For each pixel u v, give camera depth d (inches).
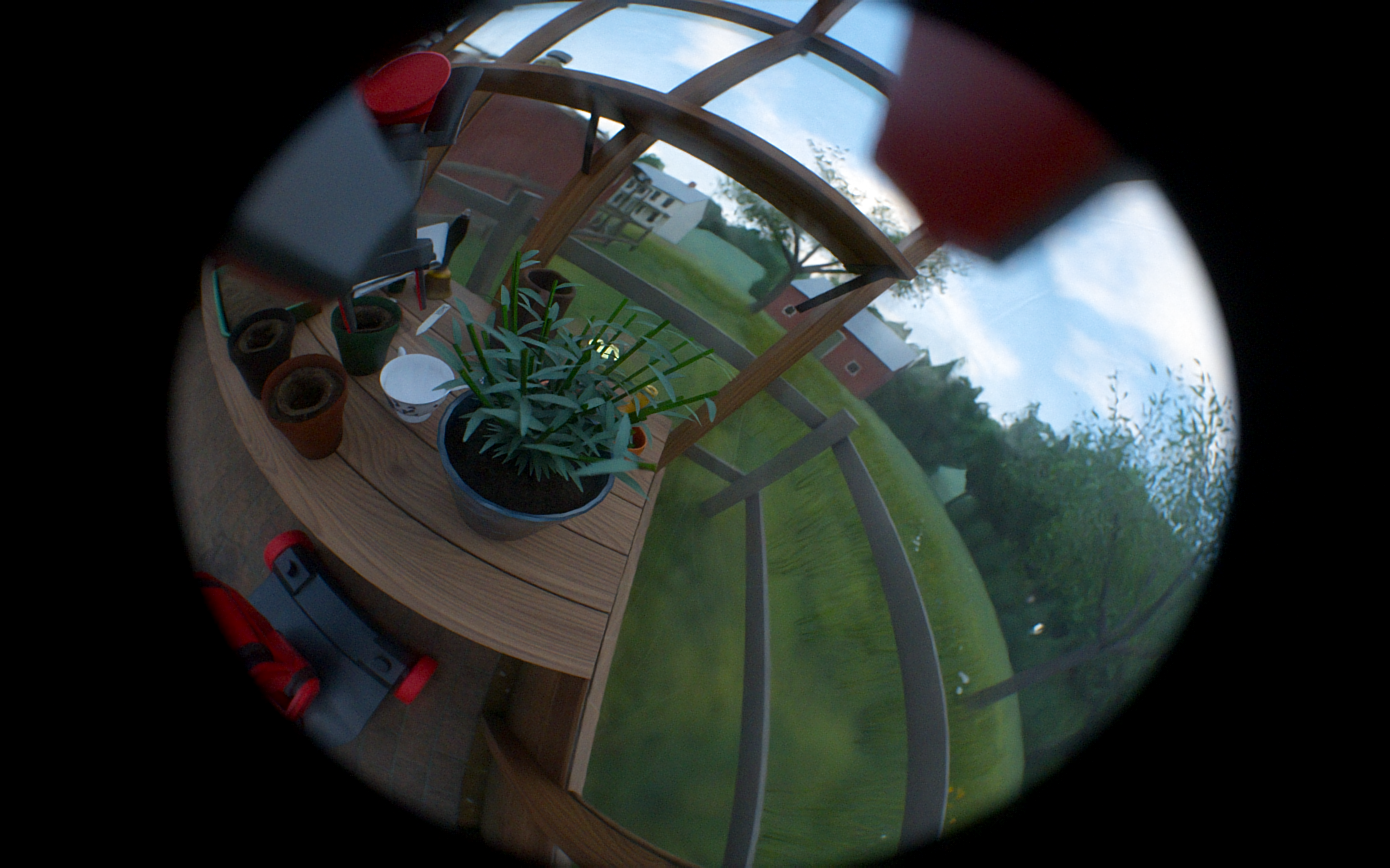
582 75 4.62
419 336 13.98
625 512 17.08
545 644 8.64
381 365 10.51
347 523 5.94
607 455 11.68
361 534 6.23
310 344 6.86
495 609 8.49
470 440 8.45
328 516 5.32
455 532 9.64
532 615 9.35
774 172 10.16
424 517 8.96
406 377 10.76
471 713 13.20
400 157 2.24
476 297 20.58
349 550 5.40
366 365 9.23
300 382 4.65
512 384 5.37
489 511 7.05
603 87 5.72
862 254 13.46
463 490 6.56
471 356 16.60
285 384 3.84
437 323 15.75
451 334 16.25
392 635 13.71
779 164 8.93
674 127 9.46
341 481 6.57
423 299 7.86
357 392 8.99
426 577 7.37
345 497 6.41
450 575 8.20
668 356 8.02
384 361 10.71
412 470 9.75
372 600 15.75
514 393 5.95
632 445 7.63
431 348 14.32
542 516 7.77
